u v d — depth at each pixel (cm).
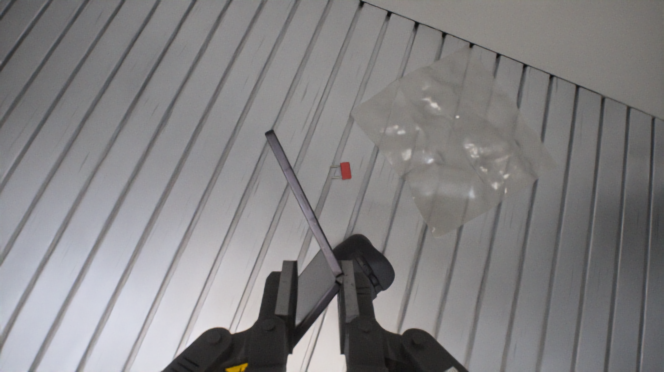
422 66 67.6
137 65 61.0
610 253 61.6
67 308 49.7
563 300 58.2
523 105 67.9
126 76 60.2
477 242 59.3
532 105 68.2
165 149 57.5
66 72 59.1
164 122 60.0
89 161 55.5
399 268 56.6
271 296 15.0
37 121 56.3
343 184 59.4
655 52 58.4
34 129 56.0
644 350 57.5
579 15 57.4
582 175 65.2
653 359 57.2
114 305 50.4
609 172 66.1
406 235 58.2
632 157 67.7
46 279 50.2
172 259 53.1
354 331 12.7
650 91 66.0
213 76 62.0
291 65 64.4
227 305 52.2
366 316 13.4
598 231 62.5
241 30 65.2
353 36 67.7
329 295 15.0
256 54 64.2
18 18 60.9
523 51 68.1
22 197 52.9
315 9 68.4
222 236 54.8
